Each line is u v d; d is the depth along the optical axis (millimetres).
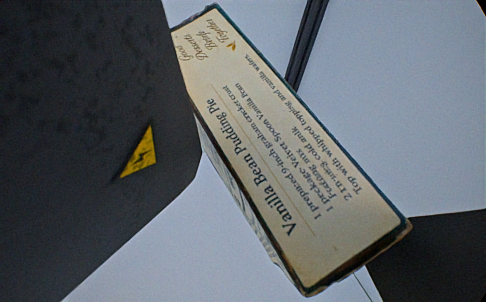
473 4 208
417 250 53
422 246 52
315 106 451
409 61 276
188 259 345
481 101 213
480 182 216
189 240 371
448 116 240
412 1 268
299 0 412
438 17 243
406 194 286
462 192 231
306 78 474
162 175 51
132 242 350
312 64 453
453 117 236
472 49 216
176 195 67
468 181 226
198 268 336
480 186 216
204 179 494
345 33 369
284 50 466
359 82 348
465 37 221
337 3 383
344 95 378
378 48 315
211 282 324
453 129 236
